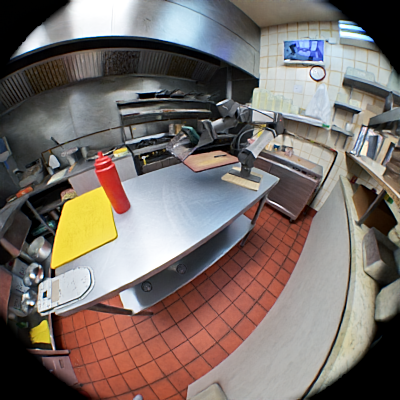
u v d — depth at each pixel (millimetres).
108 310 297
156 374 294
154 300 526
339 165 995
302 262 875
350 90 505
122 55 818
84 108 1073
